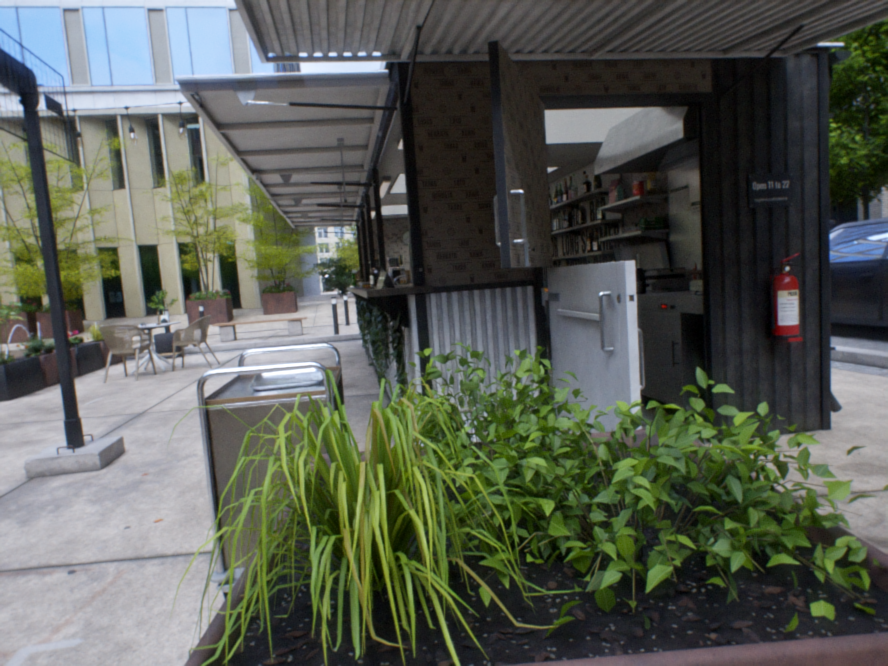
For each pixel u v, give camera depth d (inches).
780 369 149.36
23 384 314.66
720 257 144.80
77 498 141.55
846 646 27.74
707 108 140.22
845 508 105.94
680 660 27.57
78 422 170.40
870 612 32.58
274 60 122.19
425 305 133.08
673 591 35.95
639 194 218.98
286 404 83.27
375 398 238.48
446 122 130.68
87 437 205.61
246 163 205.05
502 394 62.61
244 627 30.28
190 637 80.42
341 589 30.29
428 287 132.06
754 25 119.77
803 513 37.42
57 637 82.73
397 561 32.93
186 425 213.47
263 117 153.46
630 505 38.01
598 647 31.38
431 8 99.80
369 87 131.83
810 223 147.28
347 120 161.37
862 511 104.24
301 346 107.01
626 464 34.39
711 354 145.89
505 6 100.74
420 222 131.58
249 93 126.70
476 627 33.90
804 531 35.33
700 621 33.04
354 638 30.09
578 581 38.15
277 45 115.11
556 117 189.10
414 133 129.74
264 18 101.10
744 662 27.45
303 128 160.81
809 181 146.26
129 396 287.63
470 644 32.07
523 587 37.89
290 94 137.25
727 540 32.86
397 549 36.39
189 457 170.63
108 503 136.46
